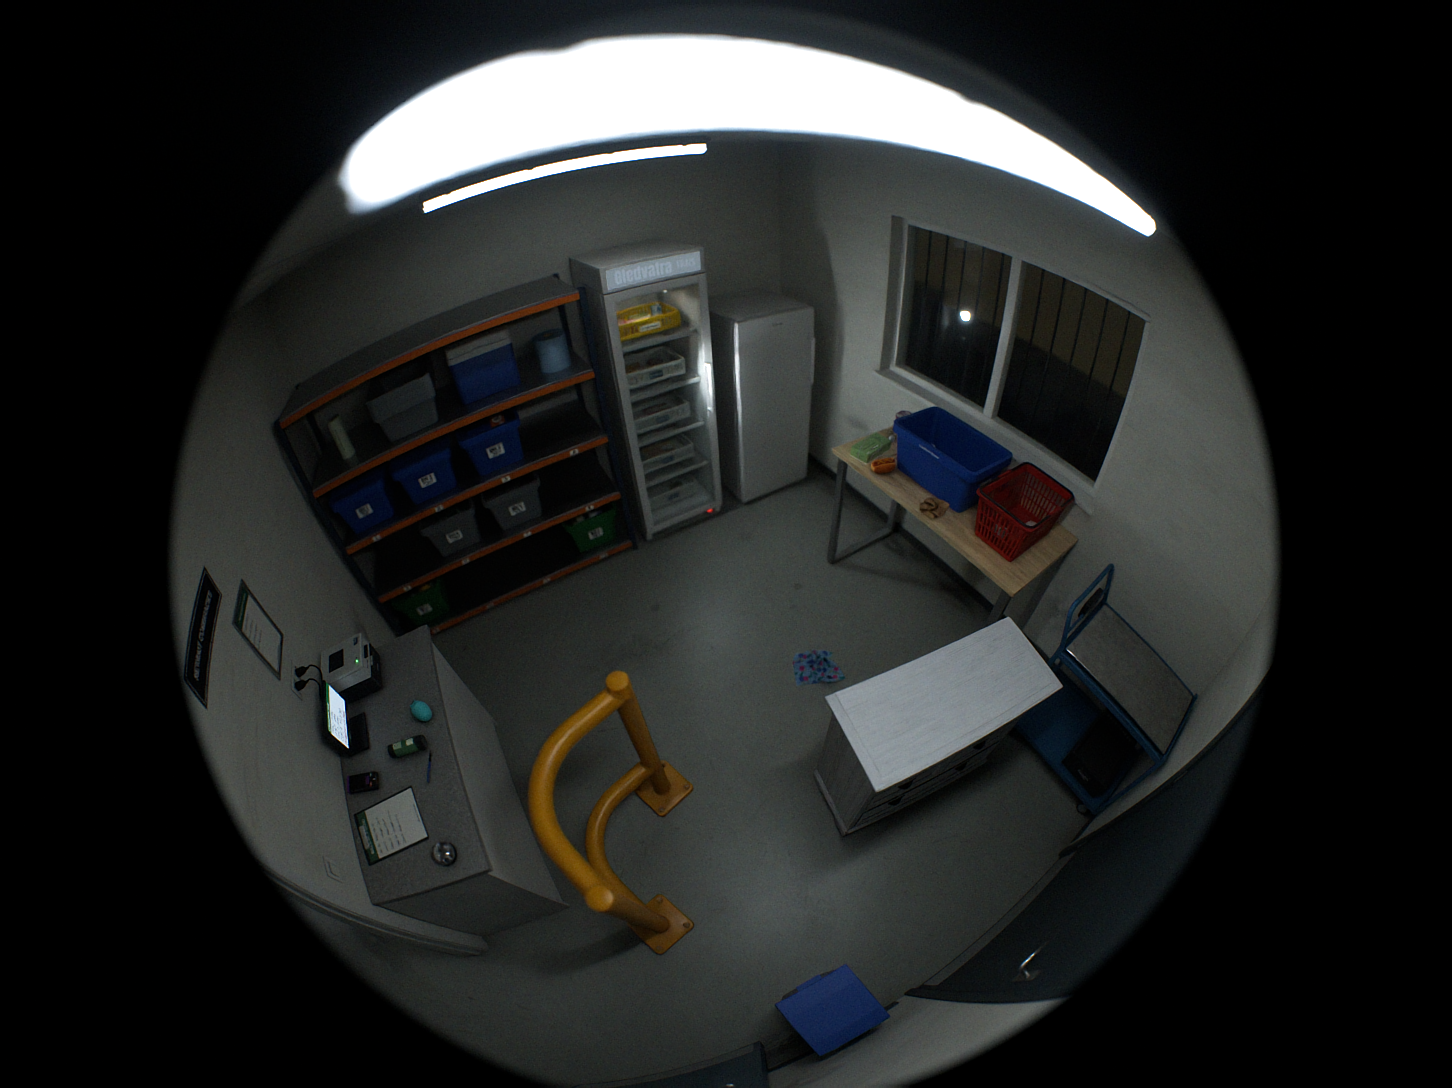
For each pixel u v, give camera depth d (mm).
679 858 2110
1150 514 1724
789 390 3361
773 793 2327
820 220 2799
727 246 3098
